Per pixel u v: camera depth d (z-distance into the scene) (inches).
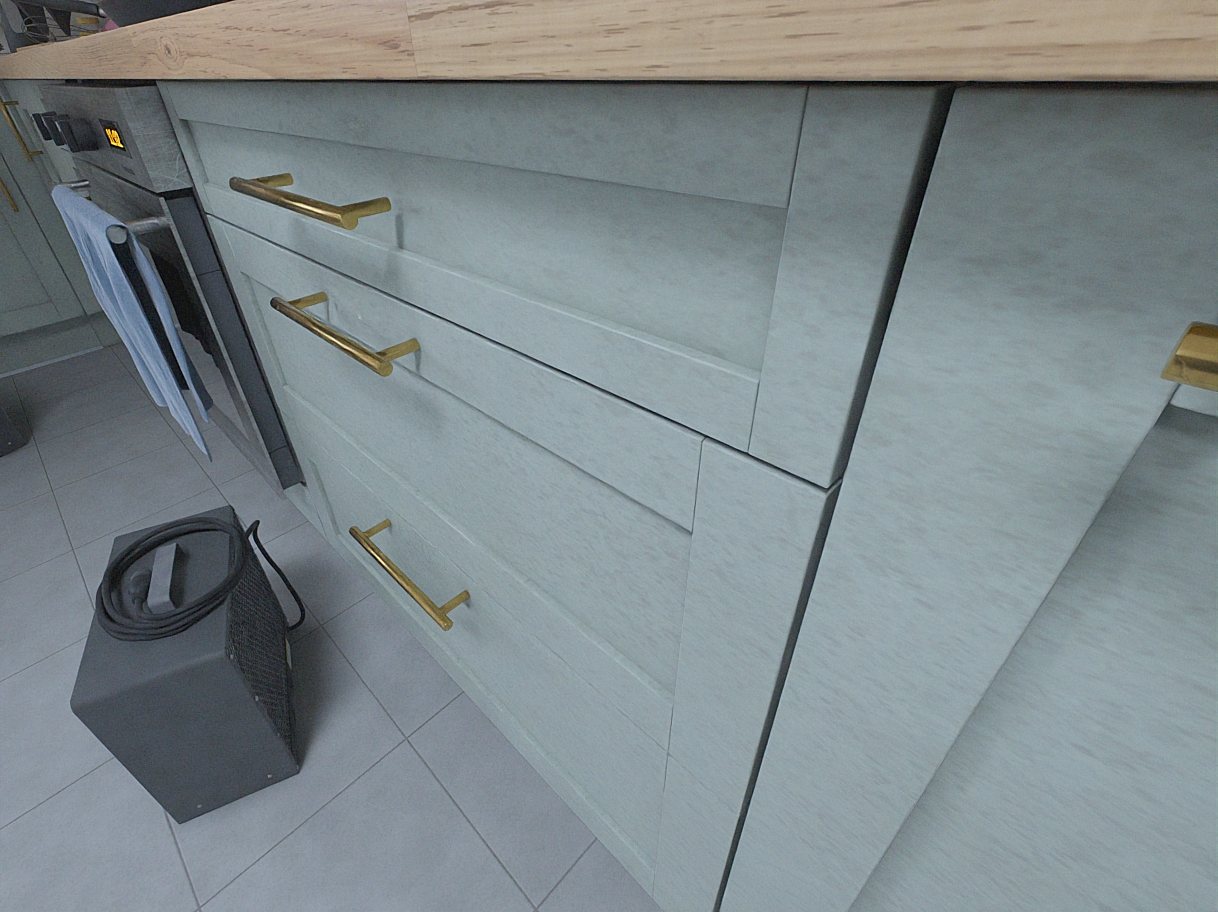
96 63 25.21
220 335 31.66
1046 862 9.53
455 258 14.69
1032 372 6.56
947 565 8.27
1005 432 7.02
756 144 7.73
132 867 30.26
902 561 8.76
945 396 7.34
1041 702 8.44
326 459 31.62
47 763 35.01
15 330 76.98
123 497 56.26
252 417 34.10
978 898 10.95
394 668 39.28
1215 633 6.61
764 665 12.13
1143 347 5.80
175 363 36.54
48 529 52.86
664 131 8.63
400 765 33.93
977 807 10.07
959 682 8.93
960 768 9.99
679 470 11.51
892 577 9.01
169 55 18.12
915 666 9.39
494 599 22.14
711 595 12.42
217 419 43.81
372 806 32.16
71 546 50.83
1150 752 7.65
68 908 28.91
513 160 11.23
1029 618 7.76
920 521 8.29
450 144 12.42
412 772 33.57
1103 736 8.01
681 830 18.54
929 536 8.28
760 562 10.95
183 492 56.47
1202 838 7.63
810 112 7.09
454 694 37.49
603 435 12.82
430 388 18.98
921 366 7.40
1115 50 4.08
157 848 30.94
